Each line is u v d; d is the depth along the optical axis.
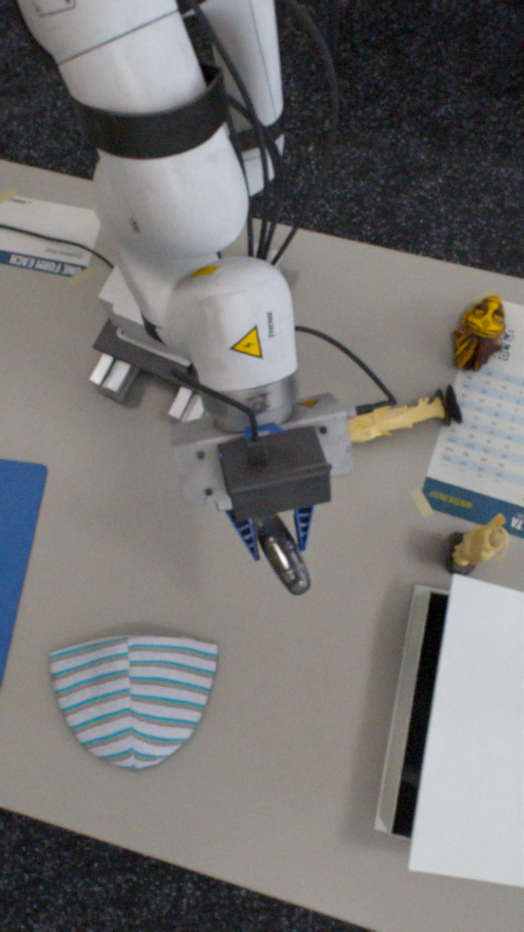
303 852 0.813
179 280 0.552
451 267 0.973
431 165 1.851
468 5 1.960
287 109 1.908
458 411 0.892
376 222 1.820
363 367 0.578
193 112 0.432
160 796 0.833
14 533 0.909
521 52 1.918
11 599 0.890
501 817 0.710
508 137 1.860
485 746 0.716
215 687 0.858
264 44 0.556
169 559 0.896
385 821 0.770
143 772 0.840
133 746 0.826
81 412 0.946
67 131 1.920
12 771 0.846
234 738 0.844
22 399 0.954
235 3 0.519
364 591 0.877
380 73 1.922
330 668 0.858
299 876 0.808
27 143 1.917
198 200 0.457
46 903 1.488
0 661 0.873
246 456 0.484
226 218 0.471
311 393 0.939
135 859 1.500
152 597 0.886
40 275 0.996
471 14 1.953
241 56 0.567
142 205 0.465
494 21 1.944
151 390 0.949
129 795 0.835
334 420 0.558
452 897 0.797
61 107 1.939
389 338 0.953
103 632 0.879
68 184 1.027
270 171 0.678
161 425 0.938
